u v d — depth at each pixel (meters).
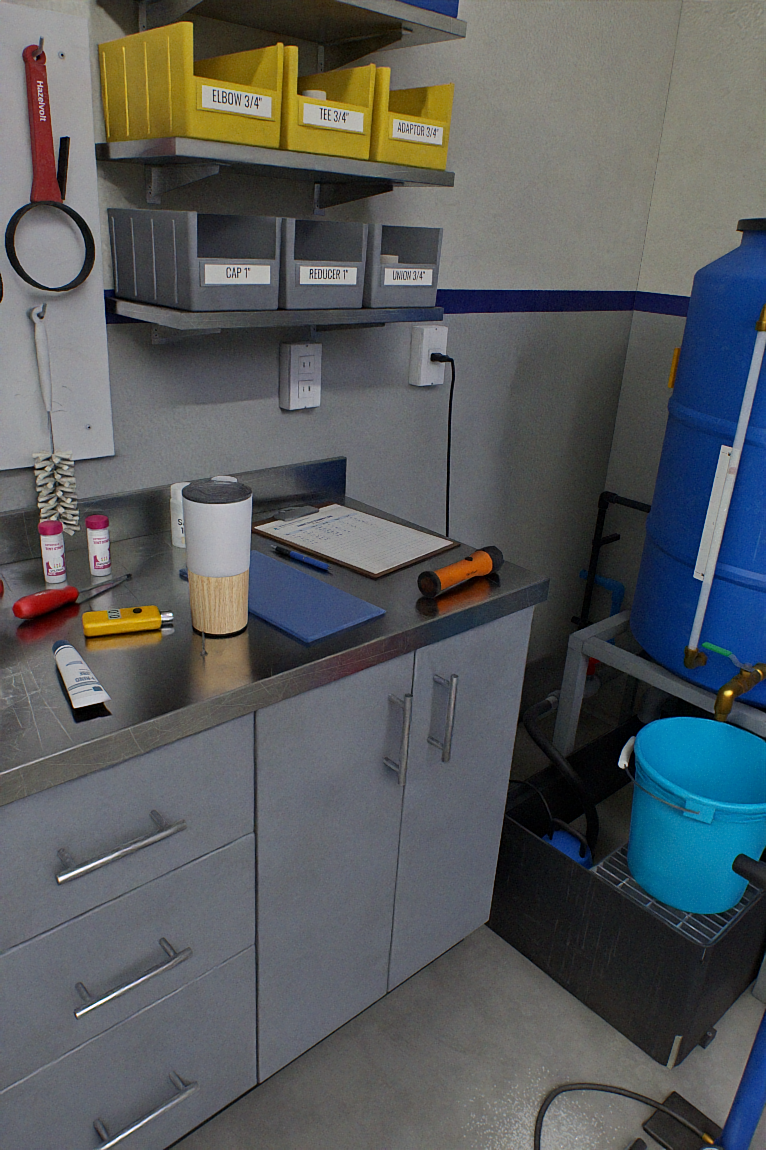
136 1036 1.072
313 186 1.430
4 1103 0.960
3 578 1.217
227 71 1.158
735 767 1.526
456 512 1.978
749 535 1.427
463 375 1.839
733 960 1.479
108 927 0.979
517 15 1.607
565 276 1.962
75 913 0.939
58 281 1.172
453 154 1.615
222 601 1.065
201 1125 1.326
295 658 1.043
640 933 1.440
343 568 1.328
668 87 1.990
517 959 1.681
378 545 1.419
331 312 1.251
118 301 1.215
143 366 1.332
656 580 1.628
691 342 1.496
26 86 1.064
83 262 1.186
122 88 1.102
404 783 1.213
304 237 1.363
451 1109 1.380
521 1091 1.416
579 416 2.188
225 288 1.123
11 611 1.118
